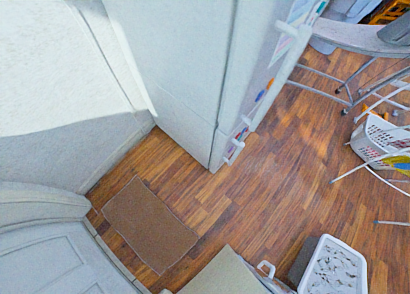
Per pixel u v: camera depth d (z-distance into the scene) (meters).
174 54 0.405
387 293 0.834
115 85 0.789
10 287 0.477
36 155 0.588
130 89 0.899
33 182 0.644
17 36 0.354
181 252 0.963
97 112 0.803
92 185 1.129
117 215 1.052
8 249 0.521
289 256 0.941
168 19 0.307
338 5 1.377
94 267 0.745
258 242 0.998
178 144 1.288
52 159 0.688
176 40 0.352
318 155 1.249
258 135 1.321
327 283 0.701
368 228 0.979
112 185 1.152
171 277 0.900
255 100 0.499
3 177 0.527
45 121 0.548
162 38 0.381
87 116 0.759
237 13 0.211
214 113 0.499
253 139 1.307
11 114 0.433
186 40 0.330
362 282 0.683
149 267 0.924
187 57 0.378
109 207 1.065
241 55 0.266
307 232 1.004
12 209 0.514
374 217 1.011
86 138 0.843
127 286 0.818
